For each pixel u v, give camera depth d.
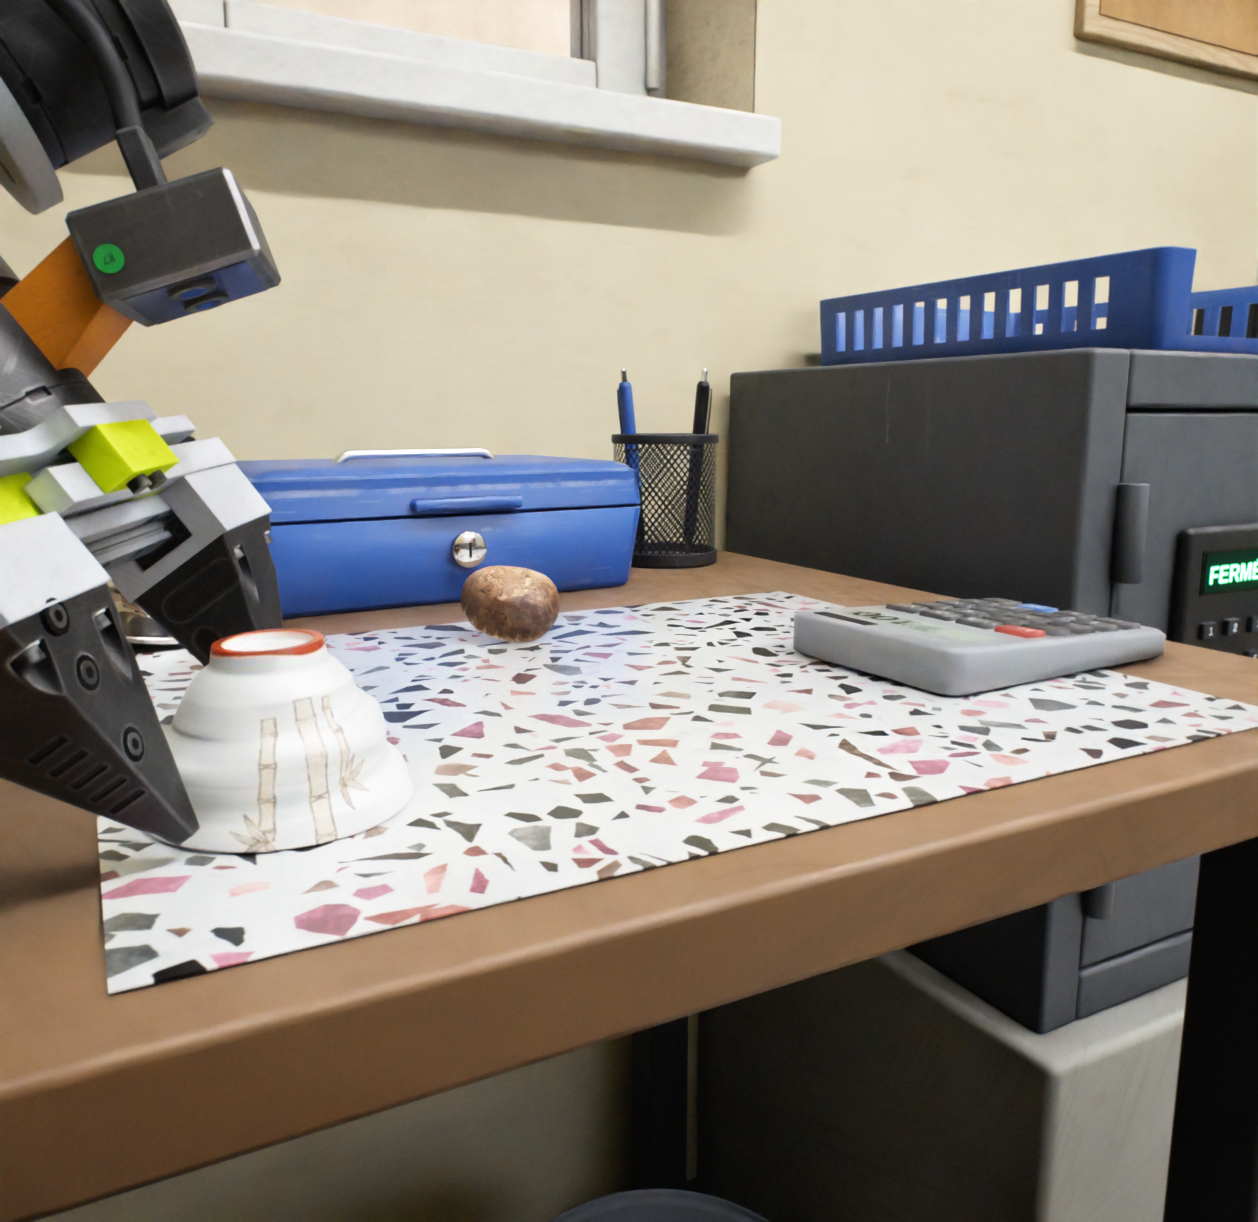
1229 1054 0.443
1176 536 0.662
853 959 0.261
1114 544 0.630
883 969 0.776
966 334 1.024
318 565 0.573
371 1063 0.203
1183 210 1.192
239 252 0.261
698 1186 1.063
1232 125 1.209
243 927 0.224
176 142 0.296
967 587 0.697
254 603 0.326
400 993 0.204
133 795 0.242
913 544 0.739
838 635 0.452
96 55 0.260
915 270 1.022
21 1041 0.185
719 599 0.626
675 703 0.398
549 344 0.854
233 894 0.239
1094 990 0.693
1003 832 0.281
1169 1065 0.699
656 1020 0.235
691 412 0.927
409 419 0.809
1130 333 0.667
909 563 0.744
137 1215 0.806
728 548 0.951
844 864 0.258
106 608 0.243
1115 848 0.305
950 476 0.702
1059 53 1.066
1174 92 1.155
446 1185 0.933
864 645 0.439
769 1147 0.937
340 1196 0.885
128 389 0.714
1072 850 0.296
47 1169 0.178
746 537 0.924
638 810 0.290
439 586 0.613
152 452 0.277
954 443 0.697
